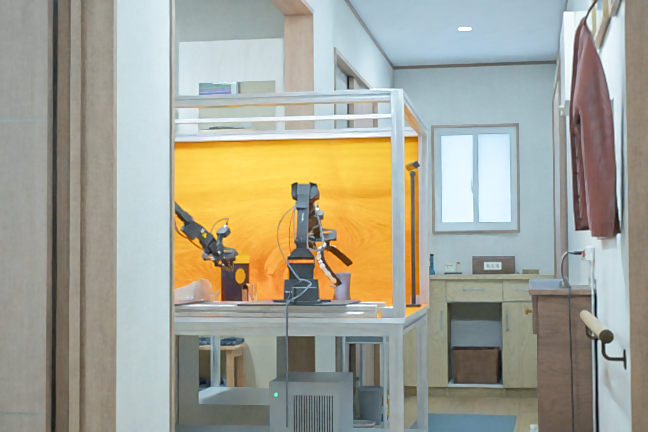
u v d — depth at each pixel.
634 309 2.566
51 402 2.840
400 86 8.238
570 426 3.892
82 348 2.572
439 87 8.185
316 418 4.274
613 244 3.141
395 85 8.245
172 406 2.991
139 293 2.769
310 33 5.076
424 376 4.771
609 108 2.778
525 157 8.052
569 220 6.208
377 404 5.700
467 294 7.689
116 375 2.607
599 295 3.766
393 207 3.732
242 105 3.848
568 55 3.988
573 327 3.903
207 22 5.678
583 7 4.522
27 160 2.572
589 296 3.898
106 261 2.570
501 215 8.093
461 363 7.734
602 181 2.767
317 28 5.223
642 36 2.587
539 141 8.038
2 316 2.565
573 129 2.857
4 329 2.563
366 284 4.883
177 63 5.699
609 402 3.374
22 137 2.576
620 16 2.826
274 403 4.304
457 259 8.110
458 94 8.158
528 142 8.052
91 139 2.589
